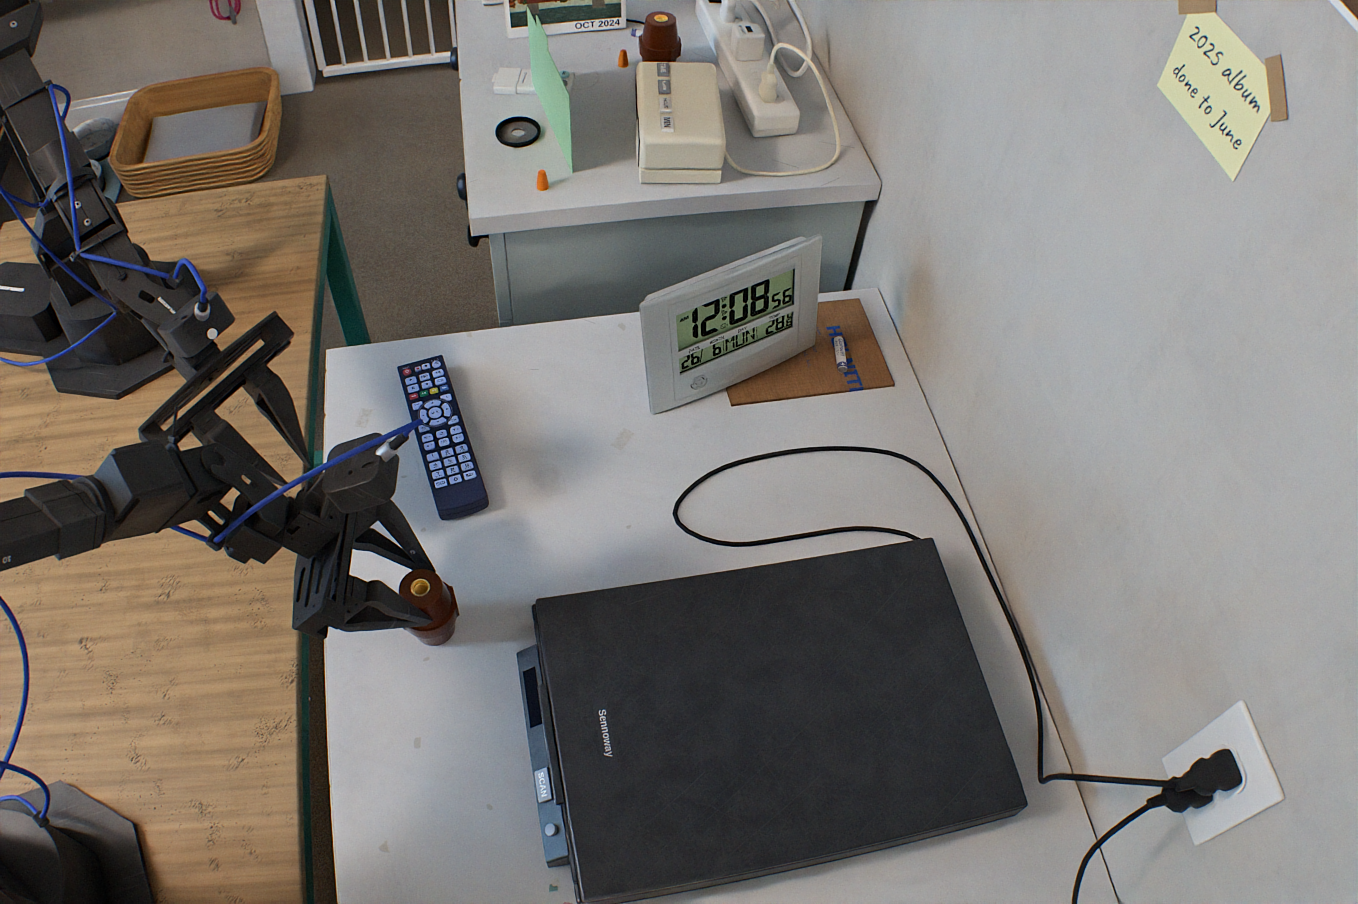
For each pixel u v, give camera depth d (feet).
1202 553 1.995
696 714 2.526
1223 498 1.908
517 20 3.862
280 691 2.683
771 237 3.659
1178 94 1.854
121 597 2.801
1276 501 1.746
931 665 2.650
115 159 7.027
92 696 2.601
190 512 2.142
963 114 2.823
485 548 2.929
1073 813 2.551
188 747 2.551
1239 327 1.798
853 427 3.296
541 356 3.383
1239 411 1.830
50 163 2.312
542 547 2.946
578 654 2.603
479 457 3.120
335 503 2.206
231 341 3.434
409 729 2.578
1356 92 1.397
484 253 7.124
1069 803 2.568
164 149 7.372
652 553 2.962
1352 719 1.565
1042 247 2.507
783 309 3.221
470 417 3.210
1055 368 2.529
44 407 3.196
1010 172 2.610
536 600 2.690
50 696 2.582
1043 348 2.577
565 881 2.373
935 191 3.097
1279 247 1.652
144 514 1.951
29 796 2.369
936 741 2.519
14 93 2.289
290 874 2.379
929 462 3.232
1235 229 1.766
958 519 3.107
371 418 3.179
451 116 8.085
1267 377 1.735
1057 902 2.400
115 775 2.472
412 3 9.183
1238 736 1.880
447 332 6.651
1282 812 1.762
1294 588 1.712
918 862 2.457
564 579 2.889
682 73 3.486
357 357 3.327
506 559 2.913
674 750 2.464
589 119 3.612
